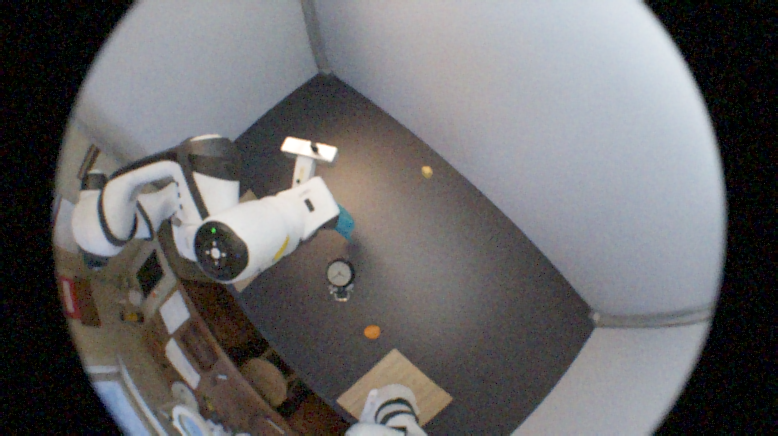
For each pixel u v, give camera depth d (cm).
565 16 27.2
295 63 98.4
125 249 92.0
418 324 86.4
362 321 86.6
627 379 45.1
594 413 47.3
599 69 30.3
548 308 86.9
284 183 98.9
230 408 82.2
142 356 80.5
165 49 45.1
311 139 103.8
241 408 82.7
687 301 31.7
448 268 91.1
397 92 89.5
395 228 94.6
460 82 63.5
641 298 54.4
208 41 57.9
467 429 75.6
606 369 59.3
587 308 86.2
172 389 79.3
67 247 41.5
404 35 62.7
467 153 87.0
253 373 113.2
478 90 61.0
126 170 23.4
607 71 29.0
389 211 96.2
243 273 25.3
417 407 76.9
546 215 75.9
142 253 100.8
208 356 87.7
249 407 83.2
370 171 100.1
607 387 51.7
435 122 87.3
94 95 26.6
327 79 112.4
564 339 83.5
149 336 87.7
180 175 26.1
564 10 26.2
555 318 85.8
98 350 44.8
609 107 34.3
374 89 99.2
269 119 106.9
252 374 113.0
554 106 46.3
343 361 82.9
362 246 93.0
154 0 23.5
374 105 108.0
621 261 56.7
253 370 113.6
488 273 90.6
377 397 72.9
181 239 28.1
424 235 94.0
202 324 91.8
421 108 86.8
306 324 86.0
